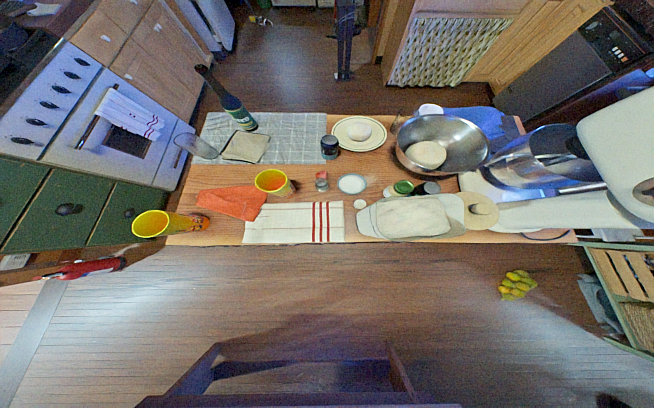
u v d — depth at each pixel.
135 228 0.346
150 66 1.250
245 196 0.485
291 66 2.022
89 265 1.079
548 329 1.146
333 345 1.105
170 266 1.258
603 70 1.008
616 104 0.262
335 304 1.184
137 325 1.132
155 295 1.193
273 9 2.432
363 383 1.042
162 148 1.309
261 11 2.412
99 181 0.977
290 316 1.157
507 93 1.570
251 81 1.929
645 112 0.233
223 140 0.562
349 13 1.330
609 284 1.108
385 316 1.163
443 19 1.258
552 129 0.382
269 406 0.708
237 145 0.540
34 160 0.771
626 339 1.131
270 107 1.798
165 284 1.217
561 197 0.328
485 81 1.800
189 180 0.512
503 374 1.063
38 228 0.776
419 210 0.279
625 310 1.058
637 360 1.093
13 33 0.715
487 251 1.316
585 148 0.292
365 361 1.078
